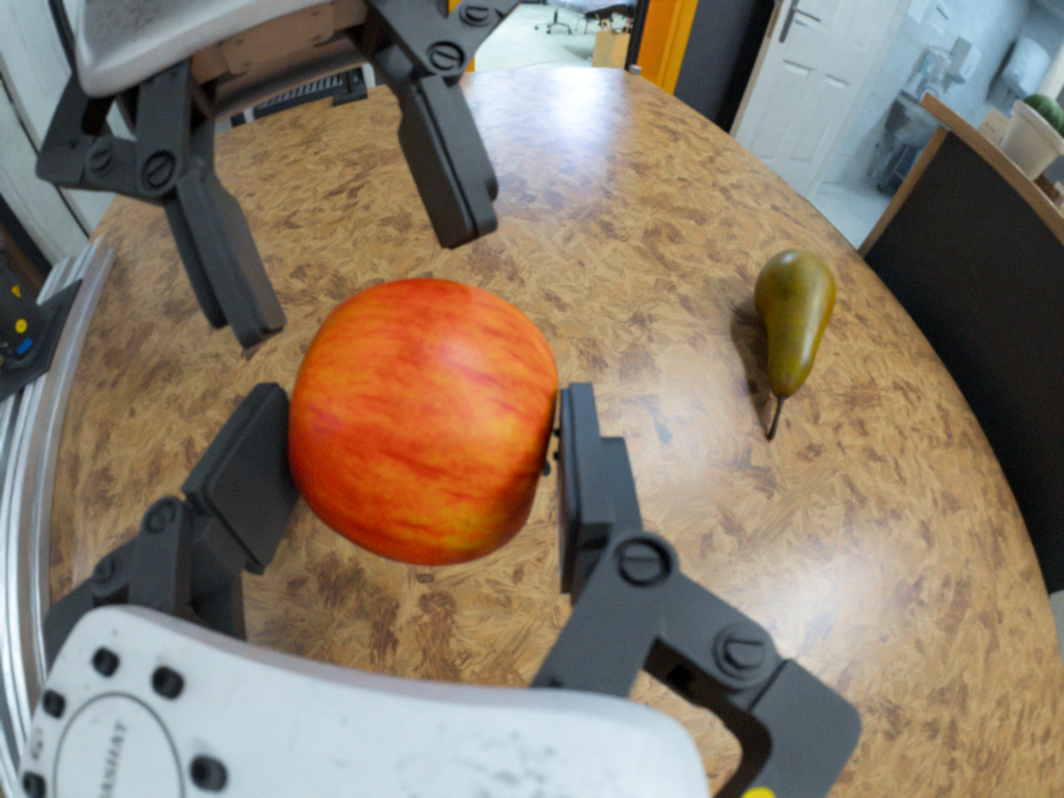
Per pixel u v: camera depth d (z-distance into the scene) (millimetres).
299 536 212
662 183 430
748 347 313
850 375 312
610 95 581
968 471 271
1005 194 228
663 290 335
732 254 375
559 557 82
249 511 77
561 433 86
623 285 333
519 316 97
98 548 175
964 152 257
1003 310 278
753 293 348
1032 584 203
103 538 180
